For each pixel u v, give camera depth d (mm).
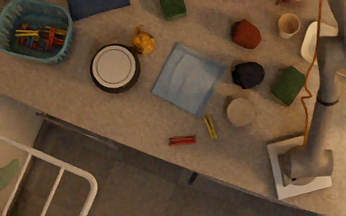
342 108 1132
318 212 1055
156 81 1303
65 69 1388
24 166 1050
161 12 1372
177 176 2008
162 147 1234
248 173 1146
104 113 1311
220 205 1909
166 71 1303
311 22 1238
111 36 1387
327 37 820
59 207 2095
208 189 1950
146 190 2022
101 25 1408
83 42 1404
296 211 1804
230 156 1176
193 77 1276
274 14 1277
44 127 2195
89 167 2129
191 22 1337
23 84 1406
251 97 1215
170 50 1325
